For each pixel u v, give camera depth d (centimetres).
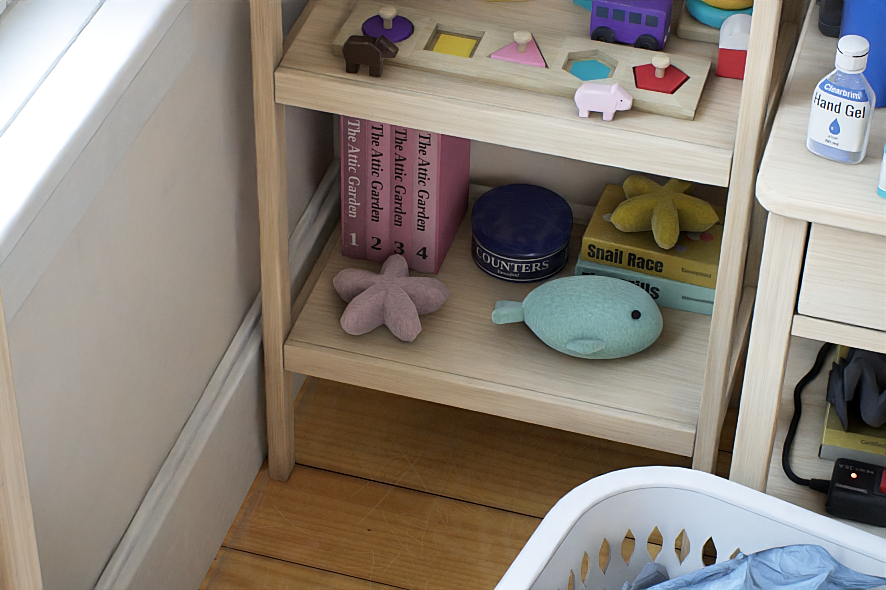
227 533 219.6
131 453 191.3
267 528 220.2
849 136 173.2
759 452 190.8
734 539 184.6
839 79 181.9
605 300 209.3
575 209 230.6
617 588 189.3
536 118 187.8
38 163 148.1
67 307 169.7
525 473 227.0
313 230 229.0
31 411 166.7
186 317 198.7
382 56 190.4
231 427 213.5
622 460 228.7
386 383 212.2
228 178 202.5
